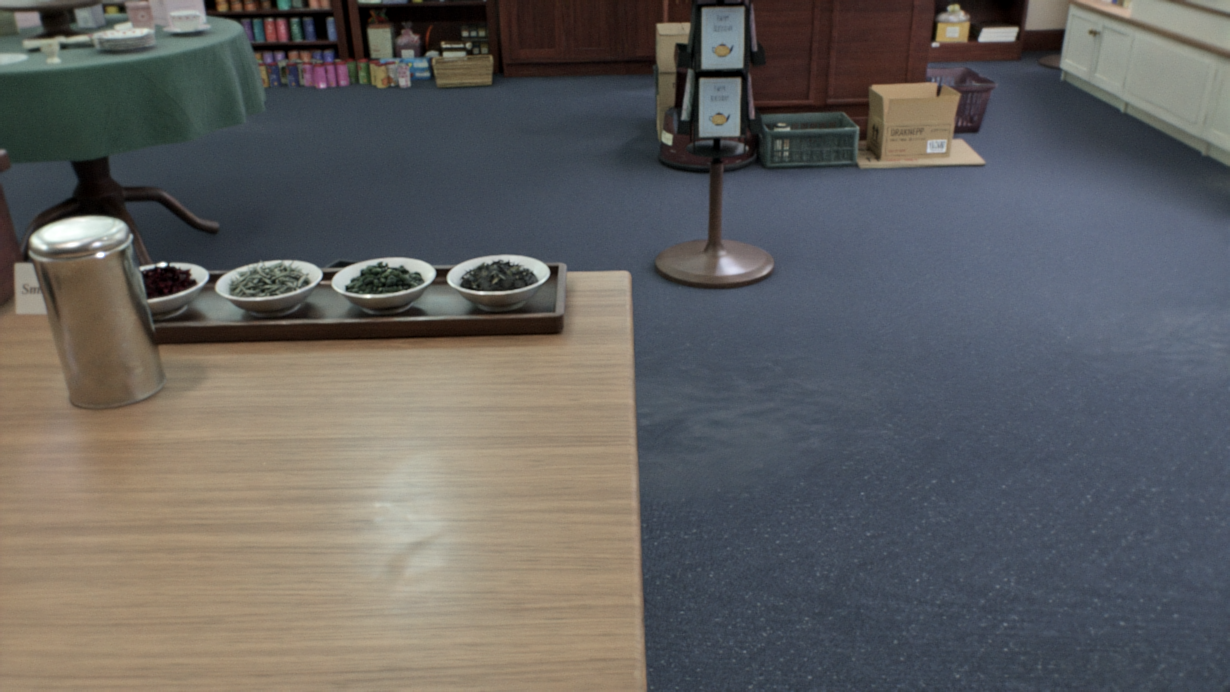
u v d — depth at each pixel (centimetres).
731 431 252.5
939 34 653.3
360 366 83.2
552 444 71.7
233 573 59.7
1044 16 670.6
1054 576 200.7
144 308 78.0
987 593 196.6
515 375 81.1
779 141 447.0
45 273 73.4
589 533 62.3
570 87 614.8
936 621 189.9
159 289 89.7
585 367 82.1
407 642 54.1
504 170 460.7
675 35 492.4
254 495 66.9
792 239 372.6
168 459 71.1
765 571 203.9
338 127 538.9
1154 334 295.5
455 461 70.0
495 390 79.0
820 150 449.2
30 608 57.4
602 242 374.5
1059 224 379.9
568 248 369.8
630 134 512.4
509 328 87.3
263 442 72.8
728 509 223.1
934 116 447.1
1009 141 483.5
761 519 219.5
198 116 317.3
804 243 368.6
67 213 350.1
